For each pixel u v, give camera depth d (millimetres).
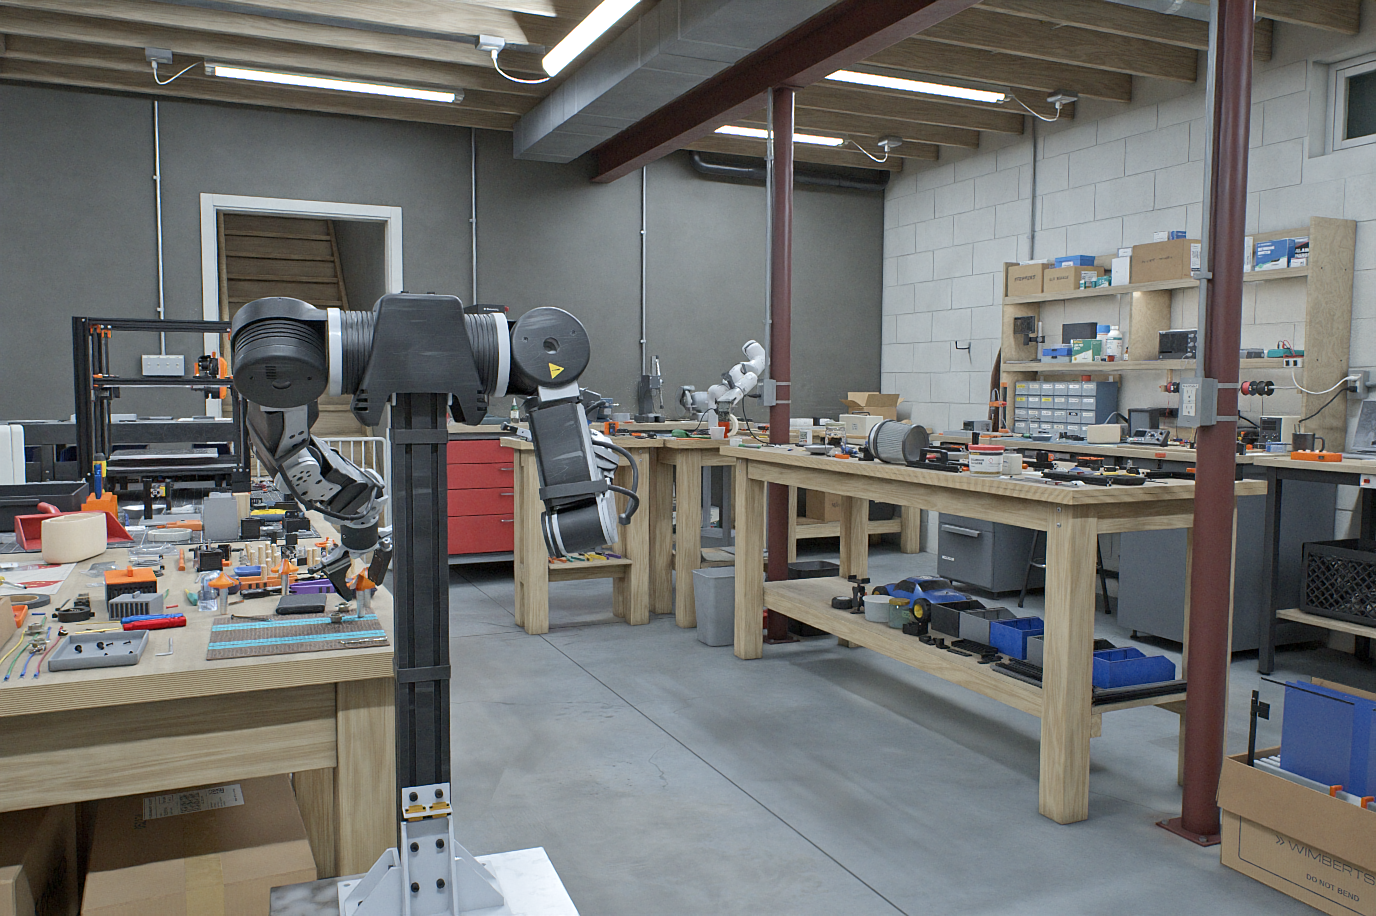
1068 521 2732
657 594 5284
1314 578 4178
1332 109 4725
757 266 7271
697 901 2361
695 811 2857
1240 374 5054
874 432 3504
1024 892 2412
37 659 1462
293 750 1523
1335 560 4100
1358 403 4539
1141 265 5242
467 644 4662
